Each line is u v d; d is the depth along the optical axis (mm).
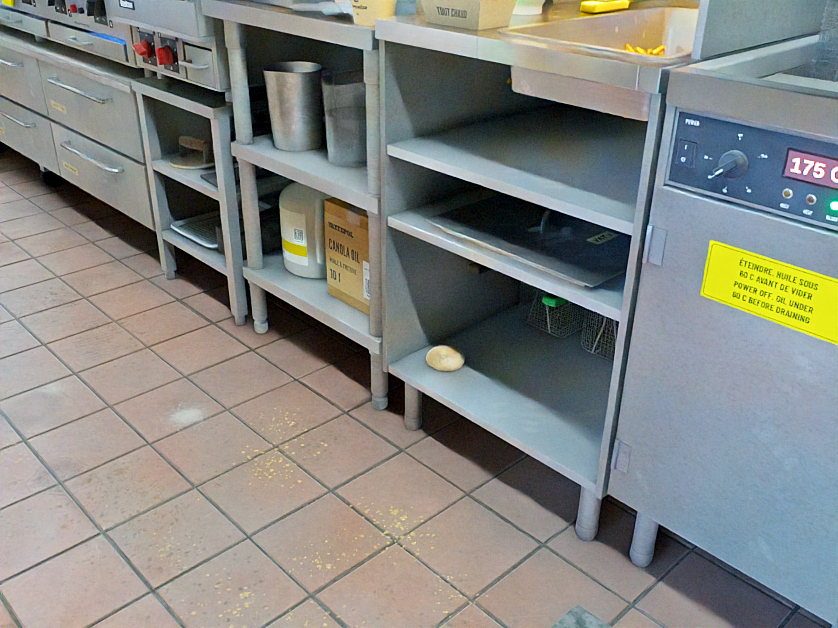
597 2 1574
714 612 1419
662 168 1154
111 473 1729
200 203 2597
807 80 1209
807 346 1079
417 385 1755
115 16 2197
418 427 1879
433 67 1595
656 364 1268
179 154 2443
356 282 1941
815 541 1161
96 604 1416
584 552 1543
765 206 1062
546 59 1227
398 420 1916
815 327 1062
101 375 2072
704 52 1160
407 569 1498
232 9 1794
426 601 1432
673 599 1444
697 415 1242
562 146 1584
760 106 1019
